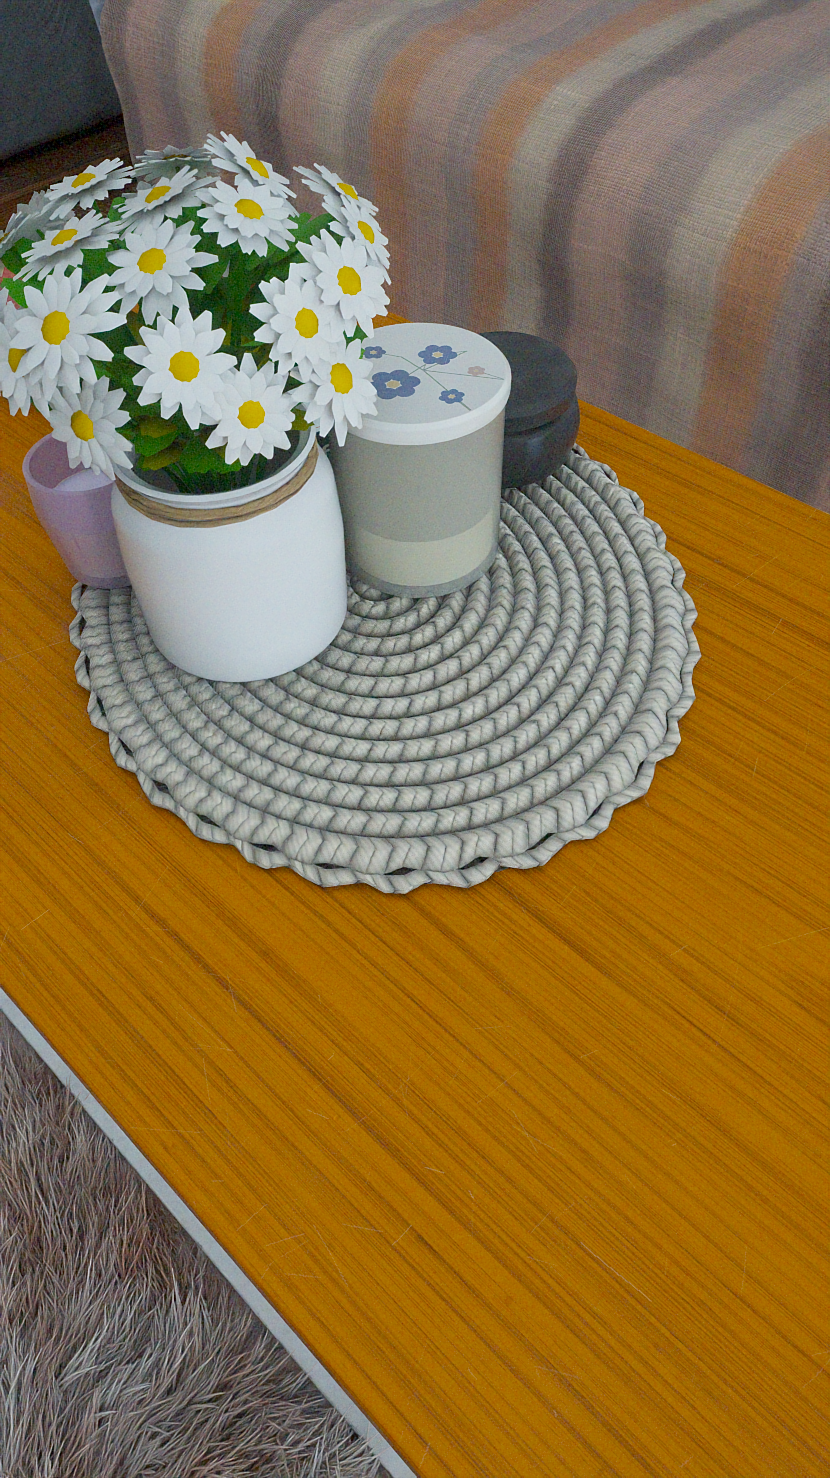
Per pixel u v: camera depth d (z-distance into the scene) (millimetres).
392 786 434
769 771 440
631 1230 328
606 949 390
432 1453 293
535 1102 354
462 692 463
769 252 755
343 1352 309
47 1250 680
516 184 880
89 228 341
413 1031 372
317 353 337
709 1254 322
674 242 801
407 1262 324
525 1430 295
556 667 469
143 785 441
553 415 523
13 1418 614
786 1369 302
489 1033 371
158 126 1182
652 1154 342
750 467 877
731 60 858
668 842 419
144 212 353
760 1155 341
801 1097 352
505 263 937
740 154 772
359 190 1013
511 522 536
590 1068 361
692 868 411
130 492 410
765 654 483
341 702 461
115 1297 650
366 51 957
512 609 498
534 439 526
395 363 456
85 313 320
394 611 500
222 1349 644
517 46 907
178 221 406
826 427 805
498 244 933
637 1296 316
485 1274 321
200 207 411
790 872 408
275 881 415
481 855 410
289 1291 320
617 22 921
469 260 967
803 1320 310
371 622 493
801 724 455
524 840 412
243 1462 596
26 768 457
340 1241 329
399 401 437
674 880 408
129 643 490
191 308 422
